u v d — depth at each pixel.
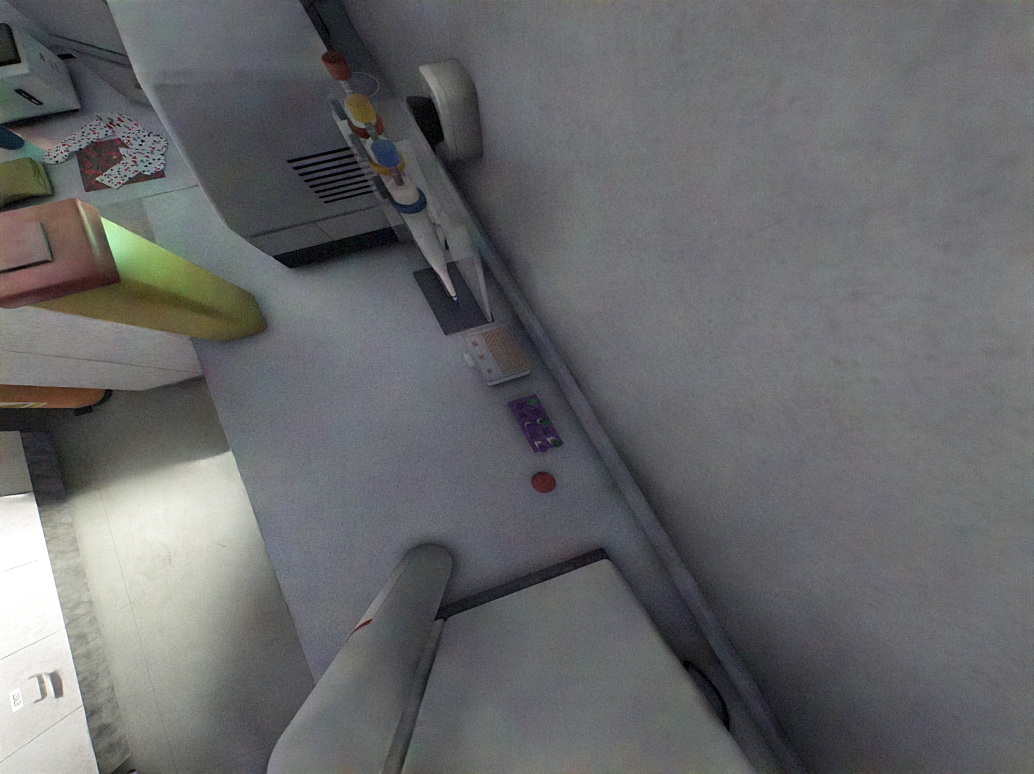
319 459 0.385
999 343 0.061
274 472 0.380
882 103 0.059
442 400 0.405
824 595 0.150
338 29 0.536
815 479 0.119
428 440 0.394
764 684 0.303
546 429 0.397
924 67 0.053
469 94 0.227
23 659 0.907
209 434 1.242
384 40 0.416
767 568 0.186
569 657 0.227
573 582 0.313
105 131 0.475
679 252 0.125
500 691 0.217
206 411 1.260
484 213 0.388
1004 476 0.070
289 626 1.110
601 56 0.112
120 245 0.267
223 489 1.200
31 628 0.945
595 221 0.169
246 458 0.383
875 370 0.083
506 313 0.434
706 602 0.311
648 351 0.187
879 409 0.086
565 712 0.189
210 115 0.229
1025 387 0.061
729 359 0.129
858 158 0.066
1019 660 0.086
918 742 0.141
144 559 1.141
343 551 0.364
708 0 0.076
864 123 0.063
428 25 0.248
